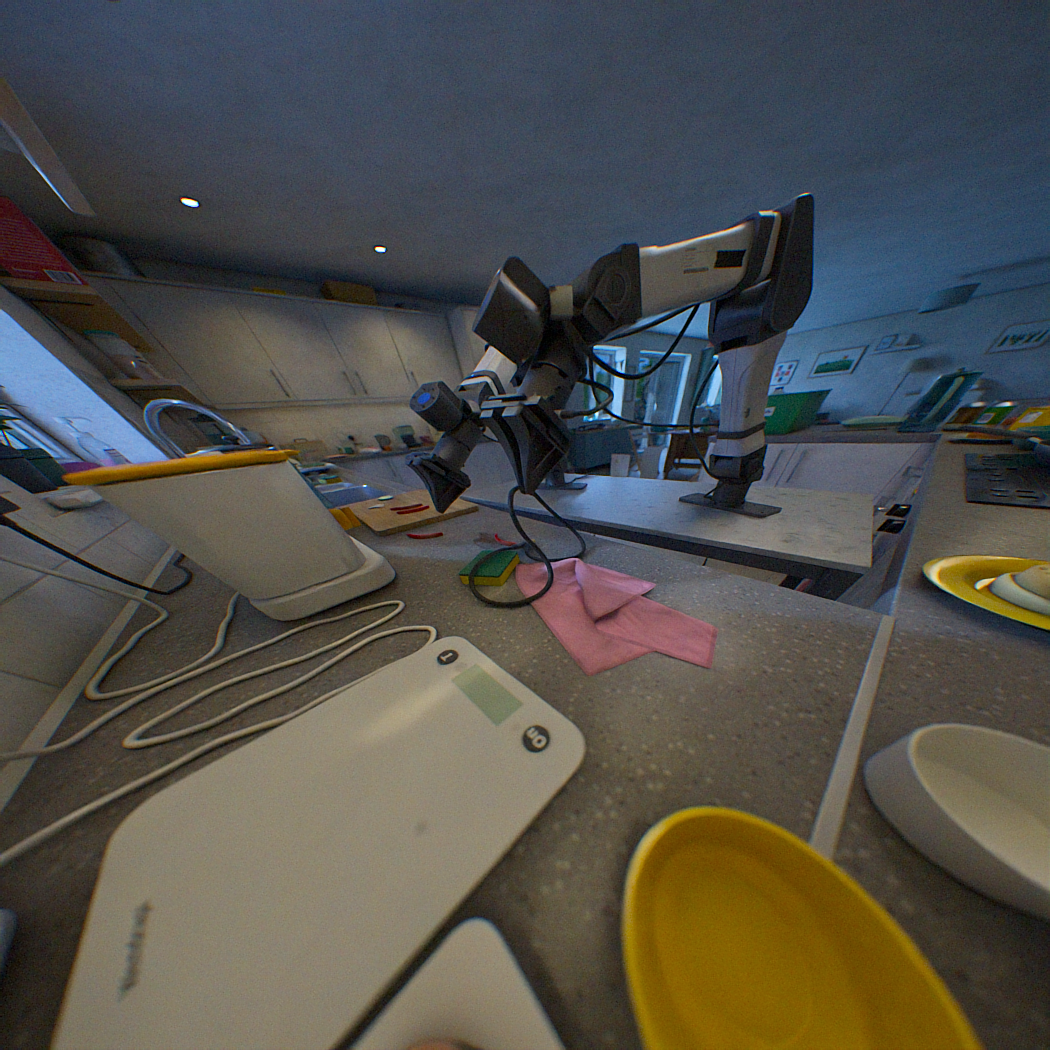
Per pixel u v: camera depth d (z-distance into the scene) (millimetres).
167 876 128
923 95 1168
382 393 2533
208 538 235
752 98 1118
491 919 119
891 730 171
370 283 2248
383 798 148
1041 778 127
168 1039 93
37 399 886
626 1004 100
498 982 93
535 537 488
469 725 180
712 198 1653
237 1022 95
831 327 5327
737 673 215
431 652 241
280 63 883
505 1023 87
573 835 140
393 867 125
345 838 135
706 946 106
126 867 132
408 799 147
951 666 205
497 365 491
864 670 208
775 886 114
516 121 1121
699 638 247
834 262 2647
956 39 985
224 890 123
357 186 1350
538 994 103
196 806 152
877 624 247
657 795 152
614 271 248
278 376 2094
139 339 1498
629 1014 98
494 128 1140
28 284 968
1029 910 102
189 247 1655
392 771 160
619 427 4610
